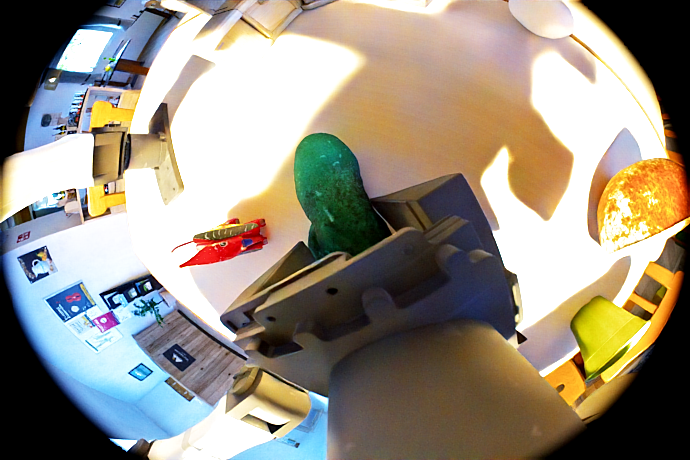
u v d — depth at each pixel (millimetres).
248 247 154
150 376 1314
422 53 98
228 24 65
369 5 85
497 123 102
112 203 346
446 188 56
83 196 1566
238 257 207
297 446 1211
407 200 64
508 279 56
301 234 172
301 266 108
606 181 69
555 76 60
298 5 87
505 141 105
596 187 77
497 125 103
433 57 97
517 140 101
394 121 125
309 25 107
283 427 82
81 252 659
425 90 111
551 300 118
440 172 127
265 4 68
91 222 771
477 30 70
